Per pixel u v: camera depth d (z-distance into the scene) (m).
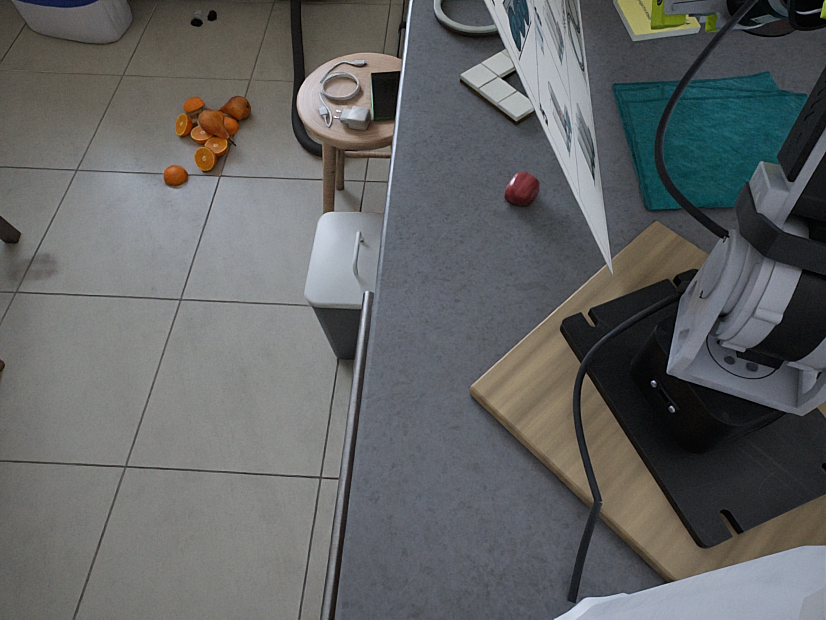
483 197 0.559
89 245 1.686
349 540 0.403
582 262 0.516
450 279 0.511
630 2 0.695
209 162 1.802
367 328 0.641
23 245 1.692
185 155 1.863
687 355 0.348
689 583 0.208
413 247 0.530
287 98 1.991
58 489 1.328
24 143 1.907
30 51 2.151
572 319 0.460
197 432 1.386
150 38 2.178
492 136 0.601
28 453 1.374
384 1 2.261
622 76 0.641
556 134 0.391
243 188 1.785
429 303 0.499
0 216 1.632
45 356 1.504
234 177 1.809
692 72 0.382
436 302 0.499
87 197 1.781
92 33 2.109
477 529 0.403
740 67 0.642
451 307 0.496
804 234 0.299
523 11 0.375
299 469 1.333
